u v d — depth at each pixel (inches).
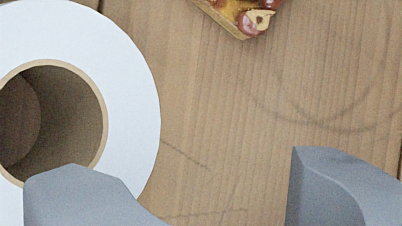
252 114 16.98
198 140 16.63
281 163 17.26
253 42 16.88
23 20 12.86
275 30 17.03
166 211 16.50
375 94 17.89
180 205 16.59
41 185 10.82
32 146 15.55
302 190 11.04
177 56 16.37
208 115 16.66
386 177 10.47
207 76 16.60
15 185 12.98
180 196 16.58
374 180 10.36
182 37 16.38
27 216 10.88
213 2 16.04
